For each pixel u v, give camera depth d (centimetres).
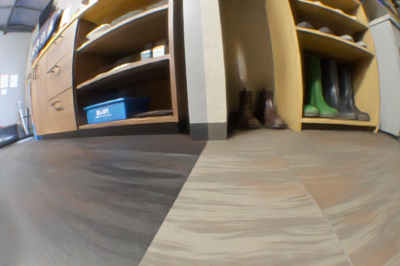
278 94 73.3
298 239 9.6
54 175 22.5
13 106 117.0
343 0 25.5
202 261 9.2
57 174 23.2
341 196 13.0
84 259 7.3
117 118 63.5
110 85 75.9
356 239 6.2
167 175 24.8
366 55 34.3
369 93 42.1
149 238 11.5
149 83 91.1
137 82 84.6
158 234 12.2
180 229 12.9
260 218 13.5
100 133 67.2
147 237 11.6
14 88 109.8
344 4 28.1
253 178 21.9
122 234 11.6
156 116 60.3
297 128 52.1
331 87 58.5
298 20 51.0
